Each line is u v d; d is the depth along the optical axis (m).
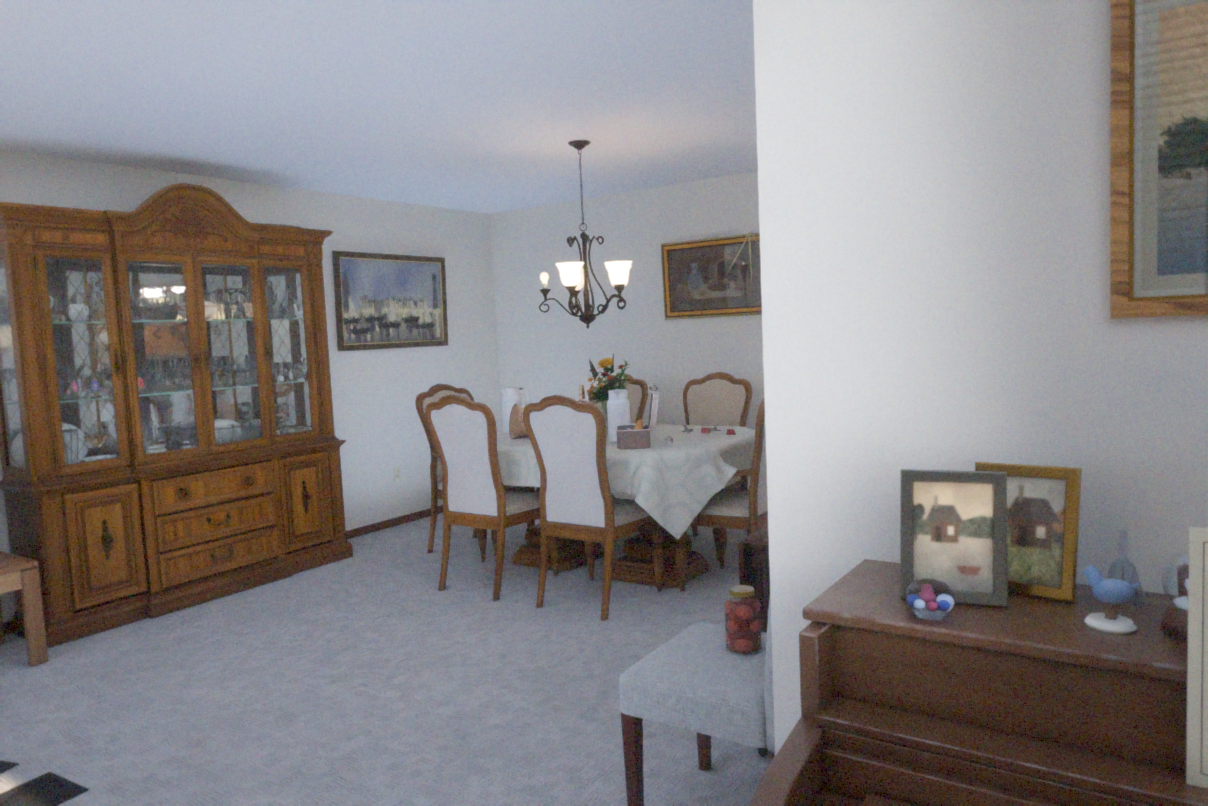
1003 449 1.412
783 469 1.643
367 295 6.097
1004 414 1.406
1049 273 1.349
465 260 6.951
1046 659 1.108
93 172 4.579
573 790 2.553
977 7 1.373
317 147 4.488
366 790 2.608
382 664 3.624
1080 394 1.340
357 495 6.065
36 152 4.312
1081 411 1.341
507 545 5.593
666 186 6.180
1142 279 1.269
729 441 4.390
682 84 3.643
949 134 1.415
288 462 5.104
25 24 2.658
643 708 2.216
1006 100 1.361
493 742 2.880
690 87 3.694
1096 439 1.333
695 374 6.188
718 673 2.196
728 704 2.074
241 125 3.976
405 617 4.228
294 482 5.152
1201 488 1.260
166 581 4.465
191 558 4.589
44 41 2.808
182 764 2.827
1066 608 1.227
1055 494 1.282
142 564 4.389
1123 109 1.250
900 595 1.299
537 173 5.490
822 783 1.206
